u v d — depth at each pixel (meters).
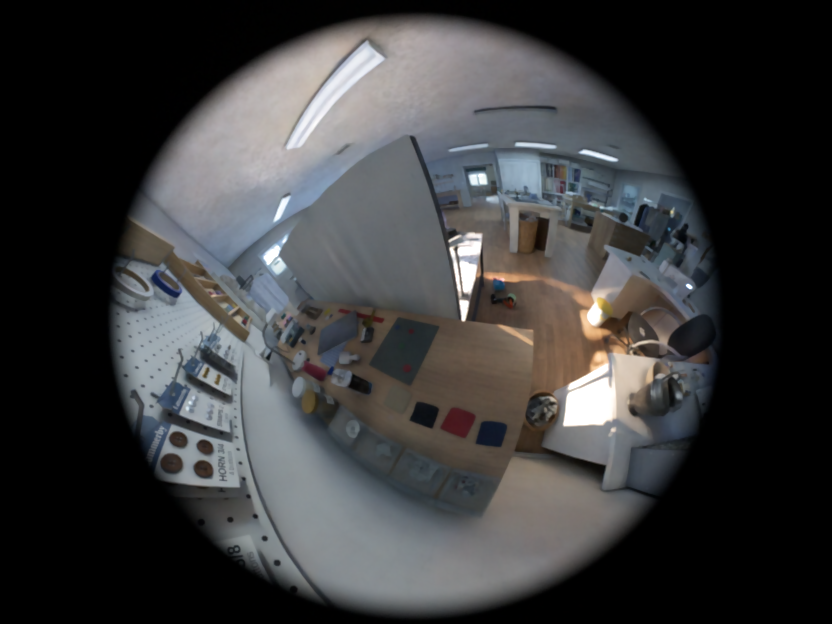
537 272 1.566
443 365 0.384
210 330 0.135
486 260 2.062
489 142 1.647
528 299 1.375
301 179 1.198
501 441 0.202
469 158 3.132
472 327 0.429
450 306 0.551
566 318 1.030
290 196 1.500
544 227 1.466
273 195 1.010
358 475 0.170
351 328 0.591
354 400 0.385
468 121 0.768
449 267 0.397
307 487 0.071
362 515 0.063
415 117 0.664
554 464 0.270
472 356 0.372
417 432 0.282
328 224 0.417
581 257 1.385
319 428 0.291
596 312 0.721
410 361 0.421
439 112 0.572
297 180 1.140
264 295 1.425
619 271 0.424
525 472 0.265
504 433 0.212
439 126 0.968
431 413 0.304
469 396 0.307
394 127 0.843
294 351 0.663
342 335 0.583
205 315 0.135
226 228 0.587
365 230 0.403
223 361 0.122
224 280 0.407
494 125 0.767
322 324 0.718
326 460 0.169
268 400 0.220
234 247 1.147
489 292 1.639
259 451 0.069
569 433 0.316
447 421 0.279
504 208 2.176
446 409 0.304
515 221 1.554
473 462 0.192
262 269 2.393
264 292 1.418
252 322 0.676
